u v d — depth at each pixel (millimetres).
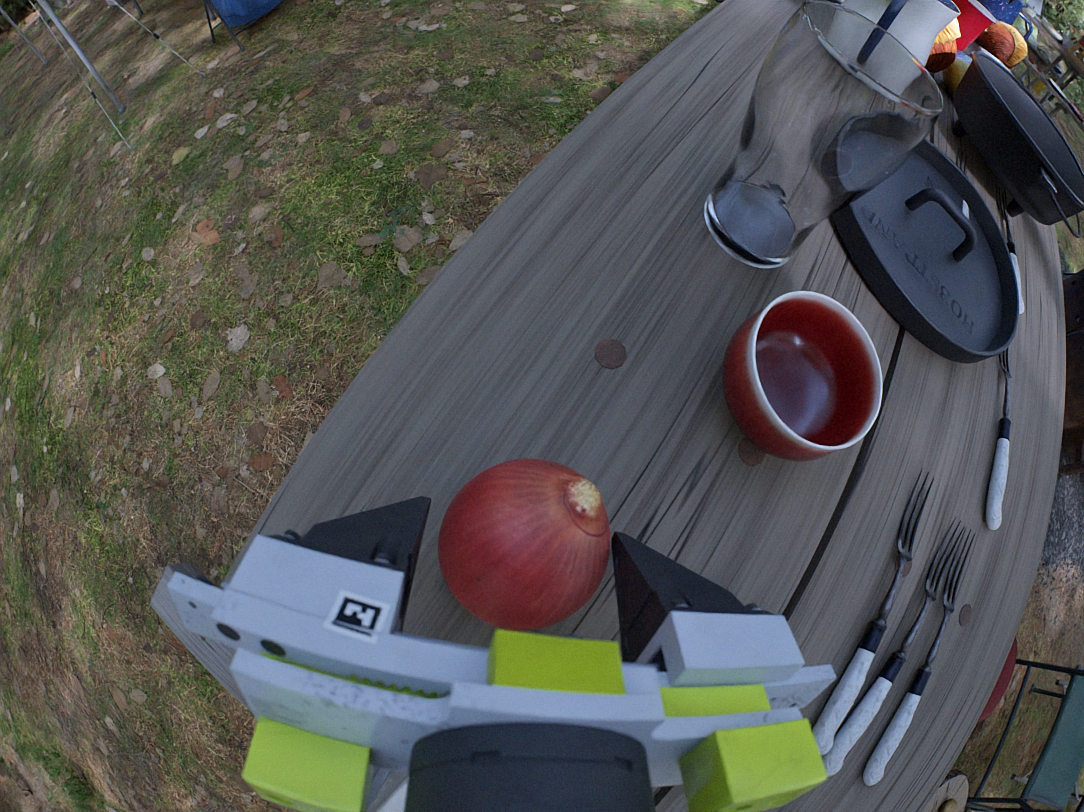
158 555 891
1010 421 258
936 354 279
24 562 795
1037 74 1460
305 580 103
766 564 239
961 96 299
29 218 1076
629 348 260
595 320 262
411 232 1122
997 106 246
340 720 83
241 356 1022
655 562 167
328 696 79
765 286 276
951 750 209
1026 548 251
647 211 282
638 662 138
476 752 76
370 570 113
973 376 279
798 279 280
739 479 248
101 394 960
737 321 269
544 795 67
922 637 232
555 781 70
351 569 111
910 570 242
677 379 258
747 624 128
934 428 265
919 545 246
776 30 357
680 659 114
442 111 1225
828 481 251
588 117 298
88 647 783
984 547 249
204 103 1217
